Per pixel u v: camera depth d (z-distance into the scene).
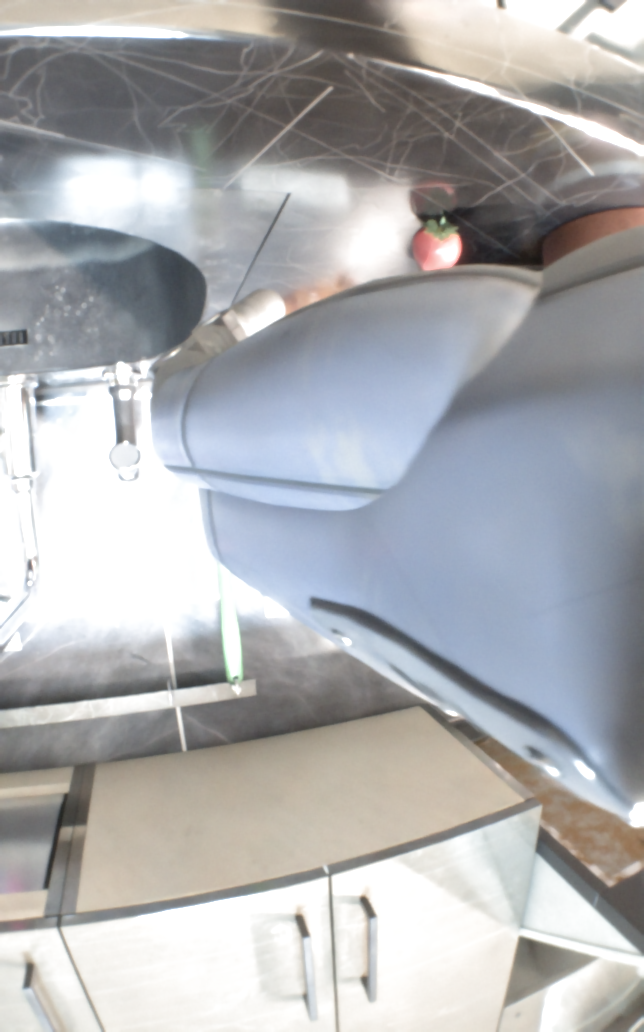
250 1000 0.514
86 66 0.106
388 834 0.574
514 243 0.250
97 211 0.193
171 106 0.129
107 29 0.095
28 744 0.711
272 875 0.516
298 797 0.658
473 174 0.179
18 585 0.678
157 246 0.488
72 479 0.681
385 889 0.540
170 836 0.581
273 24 0.105
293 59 0.113
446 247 0.221
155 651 0.750
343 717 0.862
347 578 0.053
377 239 0.249
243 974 0.504
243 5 0.102
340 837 0.574
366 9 0.111
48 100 0.116
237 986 0.504
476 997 0.644
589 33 0.171
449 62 0.121
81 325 0.528
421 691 0.058
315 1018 0.507
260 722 0.818
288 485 0.053
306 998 0.531
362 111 0.139
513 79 0.127
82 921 0.441
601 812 0.641
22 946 0.420
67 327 0.526
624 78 0.140
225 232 0.232
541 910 0.598
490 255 0.269
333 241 0.250
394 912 0.552
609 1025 0.834
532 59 0.128
